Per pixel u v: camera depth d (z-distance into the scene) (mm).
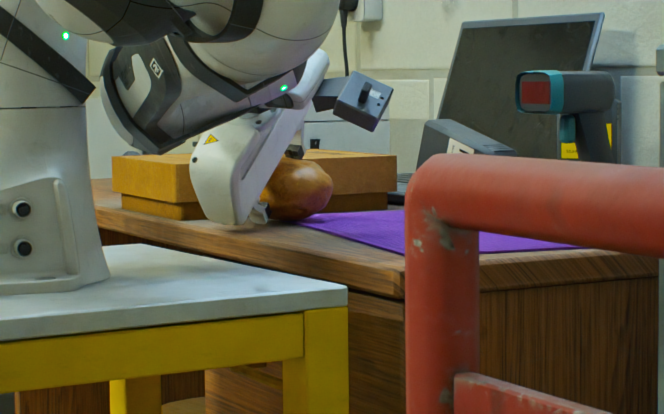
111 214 1793
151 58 1148
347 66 2462
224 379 1554
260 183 1512
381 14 2453
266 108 1453
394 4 2422
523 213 460
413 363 520
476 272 520
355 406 1310
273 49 1029
